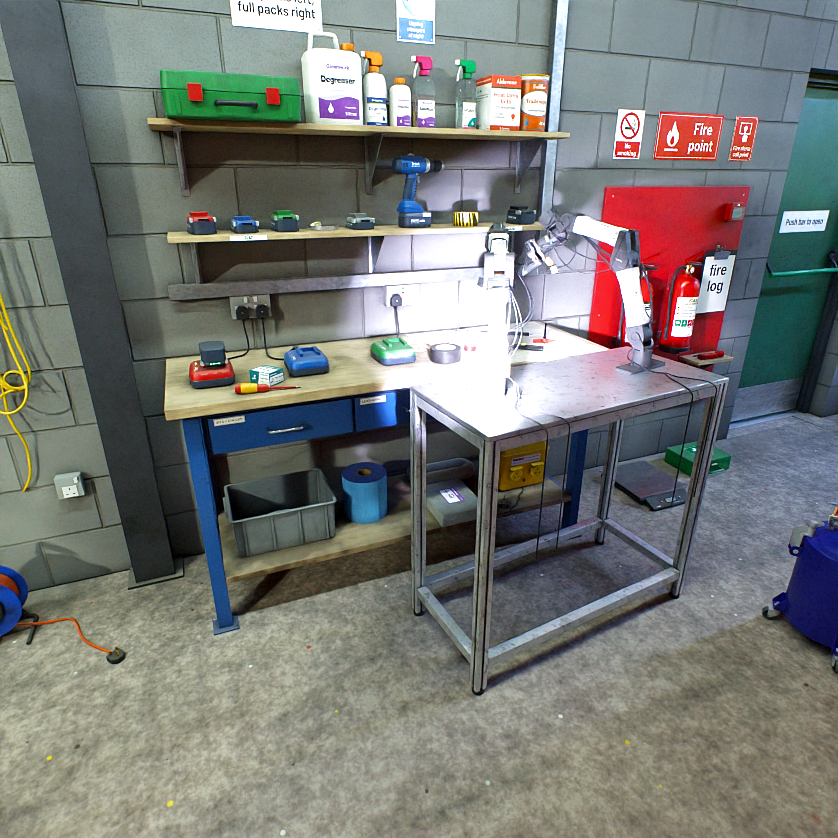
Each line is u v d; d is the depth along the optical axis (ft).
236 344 7.299
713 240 9.683
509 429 4.894
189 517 7.895
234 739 5.465
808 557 6.340
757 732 5.539
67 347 6.575
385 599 7.288
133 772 5.160
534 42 7.384
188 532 7.969
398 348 6.819
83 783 5.066
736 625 6.868
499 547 8.320
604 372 6.342
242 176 6.639
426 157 7.379
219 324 7.131
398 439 8.751
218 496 7.949
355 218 6.774
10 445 6.711
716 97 8.752
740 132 9.151
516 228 7.370
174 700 5.873
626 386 5.914
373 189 7.265
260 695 5.931
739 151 9.279
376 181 7.244
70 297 6.071
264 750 5.360
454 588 7.485
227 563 6.824
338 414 6.400
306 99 6.306
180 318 6.931
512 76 6.888
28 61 5.270
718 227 9.623
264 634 6.726
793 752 5.346
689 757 5.298
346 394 6.143
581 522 8.119
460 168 7.604
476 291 8.356
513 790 5.011
